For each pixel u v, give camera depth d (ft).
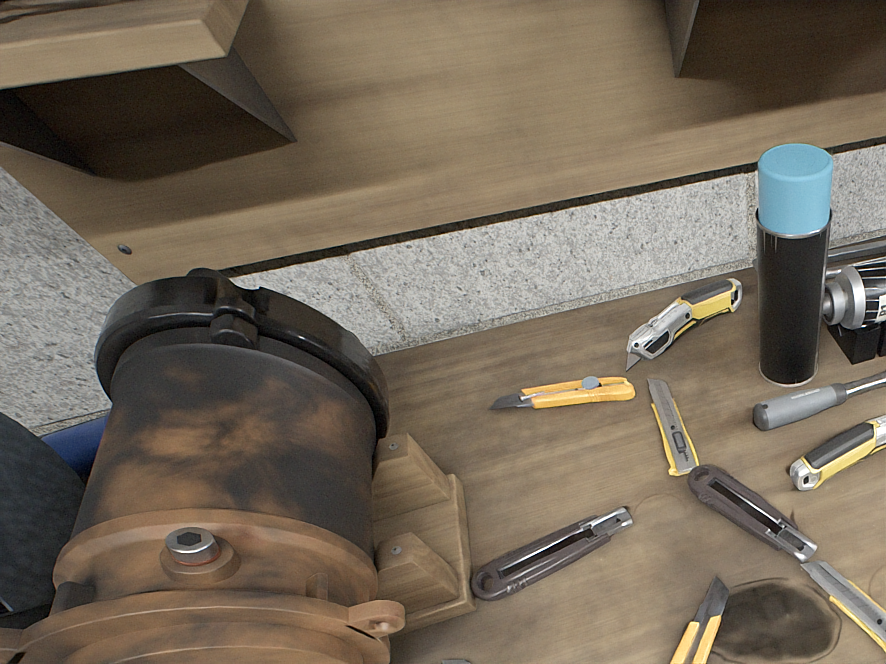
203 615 0.802
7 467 1.188
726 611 1.388
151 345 1.038
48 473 1.265
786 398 1.679
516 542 1.516
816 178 1.268
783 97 1.695
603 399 1.788
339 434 1.174
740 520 1.496
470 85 1.413
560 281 1.985
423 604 1.330
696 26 1.478
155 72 1.210
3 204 1.333
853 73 1.709
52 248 1.430
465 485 1.626
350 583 1.045
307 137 1.385
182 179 1.367
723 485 1.569
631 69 1.504
